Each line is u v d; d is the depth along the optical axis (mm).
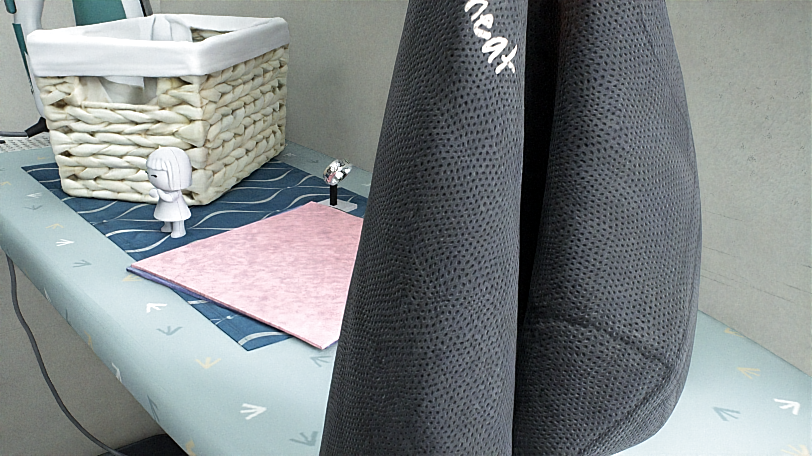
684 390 434
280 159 864
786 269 532
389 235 226
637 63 230
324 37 906
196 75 644
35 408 1295
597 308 234
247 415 398
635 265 235
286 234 626
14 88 1143
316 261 575
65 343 1297
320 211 680
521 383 250
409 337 224
